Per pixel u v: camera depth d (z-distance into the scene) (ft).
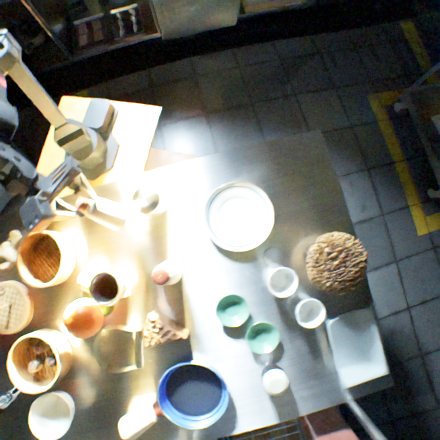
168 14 4.343
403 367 4.358
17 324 2.023
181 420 1.920
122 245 2.205
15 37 4.891
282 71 5.311
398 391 4.295
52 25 4.075
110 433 1.961
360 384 1.981
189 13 4.436
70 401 1.882
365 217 4.809
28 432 1.973
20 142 5.211
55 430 1.860
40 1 3.847
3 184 1.284
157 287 2.148
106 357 2.063
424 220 4.770
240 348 2.059
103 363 2.055
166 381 2.003
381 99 5.184
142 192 1.967
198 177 2.279
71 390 2.020
